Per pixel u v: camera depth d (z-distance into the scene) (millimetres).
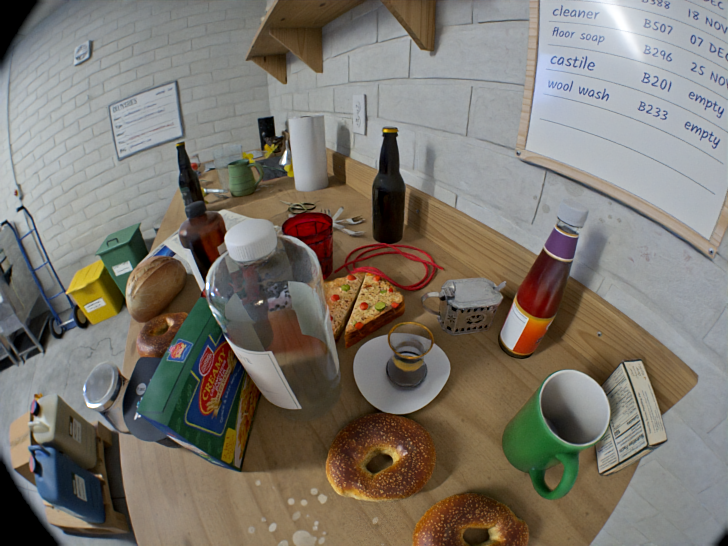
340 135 829
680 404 173
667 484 152
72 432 374
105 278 1246
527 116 293
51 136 663
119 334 1203
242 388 227
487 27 291
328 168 953
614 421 182
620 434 165
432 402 274
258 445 218
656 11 83
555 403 222
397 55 473
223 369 198
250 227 168
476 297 340
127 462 145
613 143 212
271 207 703
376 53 526
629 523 197
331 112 841
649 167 183
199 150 1623
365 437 216
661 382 196
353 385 291
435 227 534
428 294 342
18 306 543
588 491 156
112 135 1099
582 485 165
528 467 183
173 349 165
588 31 171
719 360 126
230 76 1463
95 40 567
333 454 204
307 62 748
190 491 153
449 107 421
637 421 148
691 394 159
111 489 414
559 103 251
